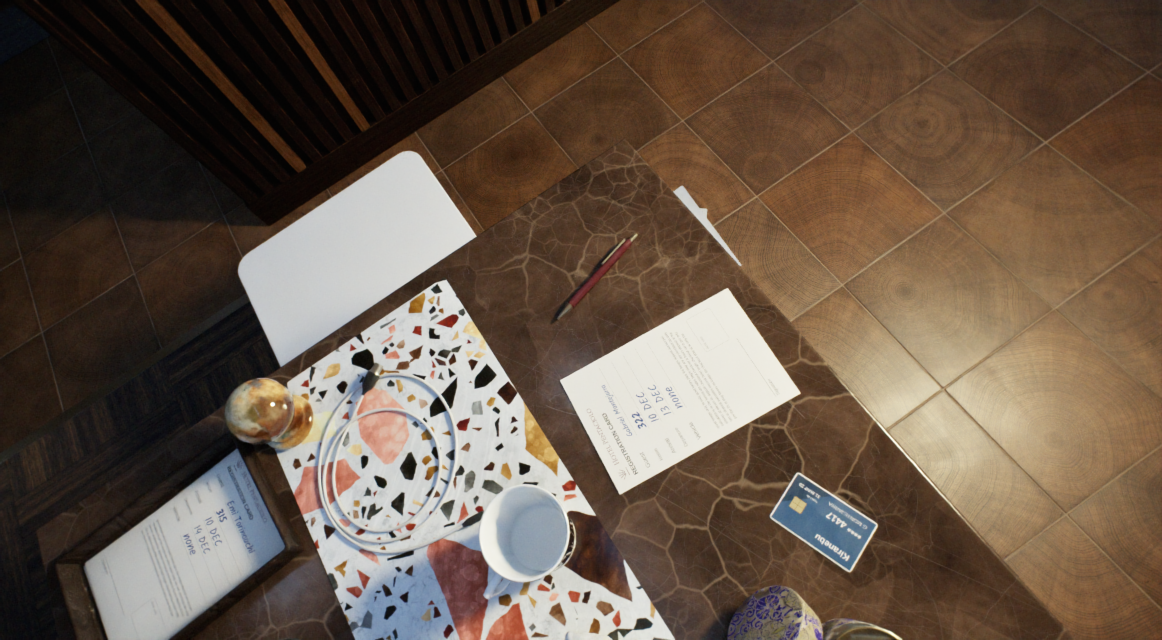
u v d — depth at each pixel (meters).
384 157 1.905
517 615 0.621
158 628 0.674
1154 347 1.345
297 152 1.776
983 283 1.456
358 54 1.616
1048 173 1.524
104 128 2.172
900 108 1.659
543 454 0.675
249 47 1.449
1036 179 1.524
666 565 0.615
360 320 0.776
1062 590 1.218
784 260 1.562
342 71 1.661
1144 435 1.289
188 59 1.425
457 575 0.645
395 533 0.672
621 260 0.743
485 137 1.864
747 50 1.814
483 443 0.691
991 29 1.698
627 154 0.796
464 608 0.632
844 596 0.579
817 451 0.629
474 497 0.671
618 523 0.637
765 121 1.717
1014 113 1.597
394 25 1.609
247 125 1.628
